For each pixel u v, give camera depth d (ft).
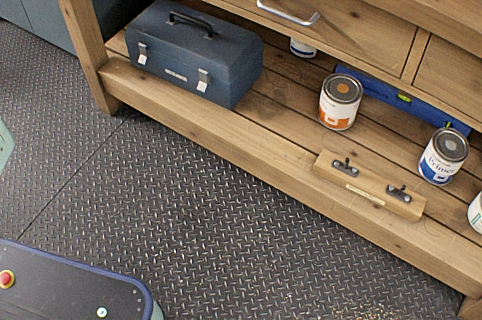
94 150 5.003
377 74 2.438
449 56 2.038
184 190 4.710
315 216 4.514
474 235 3.513
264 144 4.051
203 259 4.307
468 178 3.805
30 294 3.278
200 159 4.901
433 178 3.729
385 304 4.008
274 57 4.608
